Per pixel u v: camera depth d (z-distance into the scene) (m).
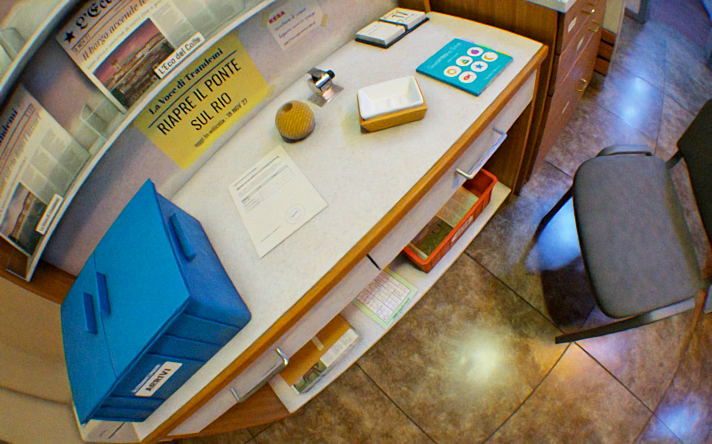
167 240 0.358
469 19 0.675
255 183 0.575
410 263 1.068
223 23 0.459
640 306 0.425
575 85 0.879
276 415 0.838
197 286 0.351
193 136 0.618
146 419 0.386
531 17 0.515
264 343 0.409
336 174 0.517
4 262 0.304
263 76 0.651
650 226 0.501
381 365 1.023
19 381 0.430
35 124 0.301
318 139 0.577
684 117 0.910
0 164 0.263
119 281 0.360
